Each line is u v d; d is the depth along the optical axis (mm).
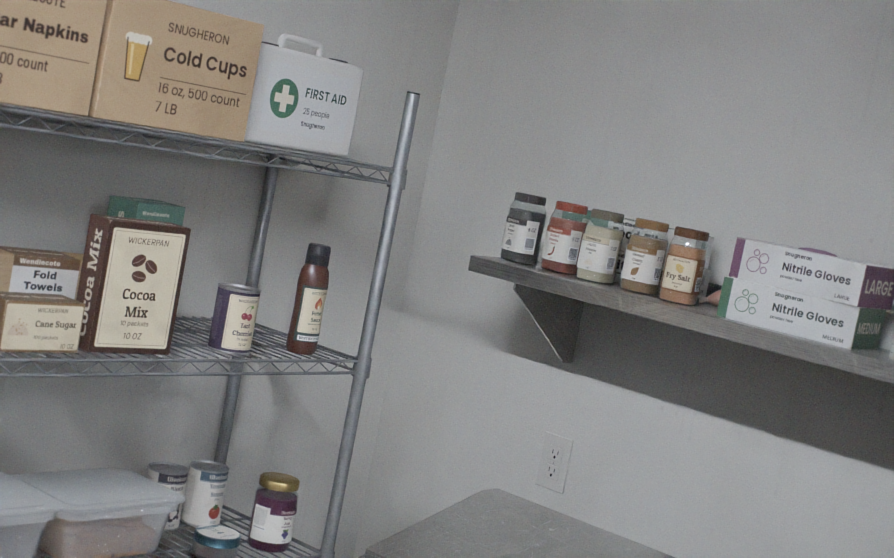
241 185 2778
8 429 2485
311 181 2922
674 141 2785
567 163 2946
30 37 2015
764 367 2639
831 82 2580
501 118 3062
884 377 2180
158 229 2214
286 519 2576
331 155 2583
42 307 2086
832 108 2577
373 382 3204
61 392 2555
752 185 2672
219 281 2787
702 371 2721
